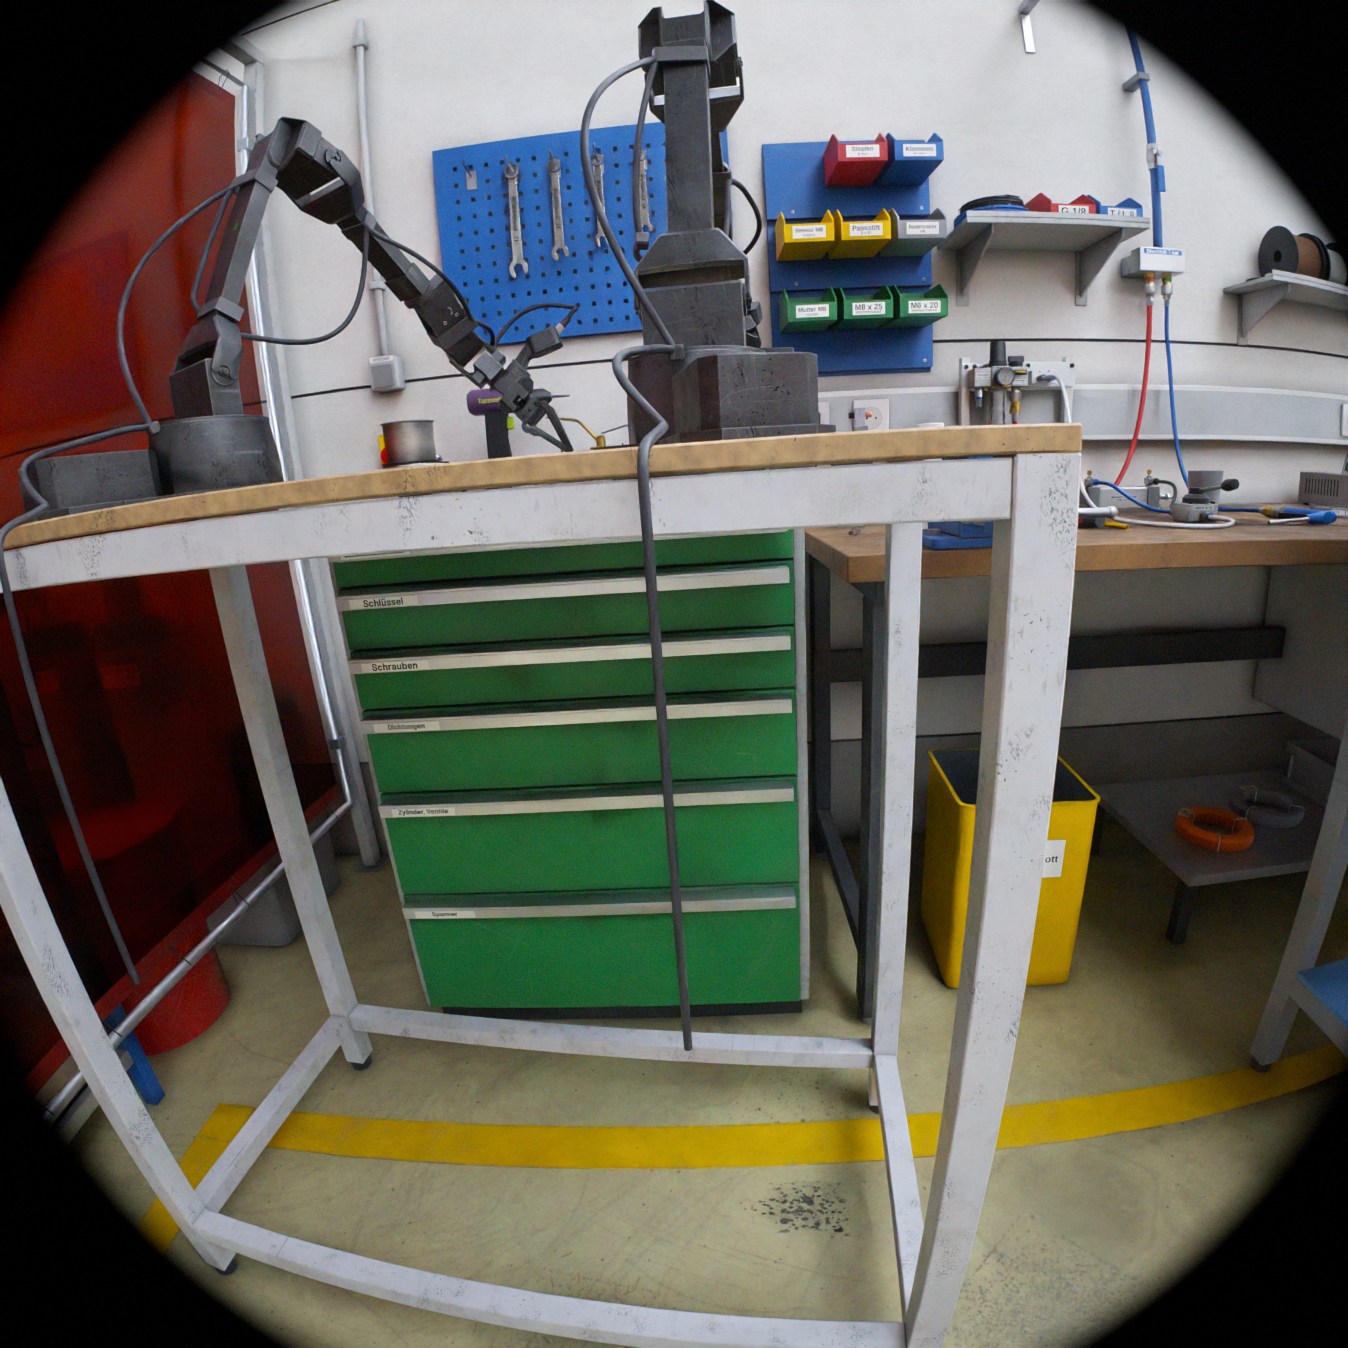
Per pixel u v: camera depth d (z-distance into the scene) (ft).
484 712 3.488
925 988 4.397
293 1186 3.166
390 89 4.631
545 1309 2.255
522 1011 4.353
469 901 3.843
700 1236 2.927
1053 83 4.468
